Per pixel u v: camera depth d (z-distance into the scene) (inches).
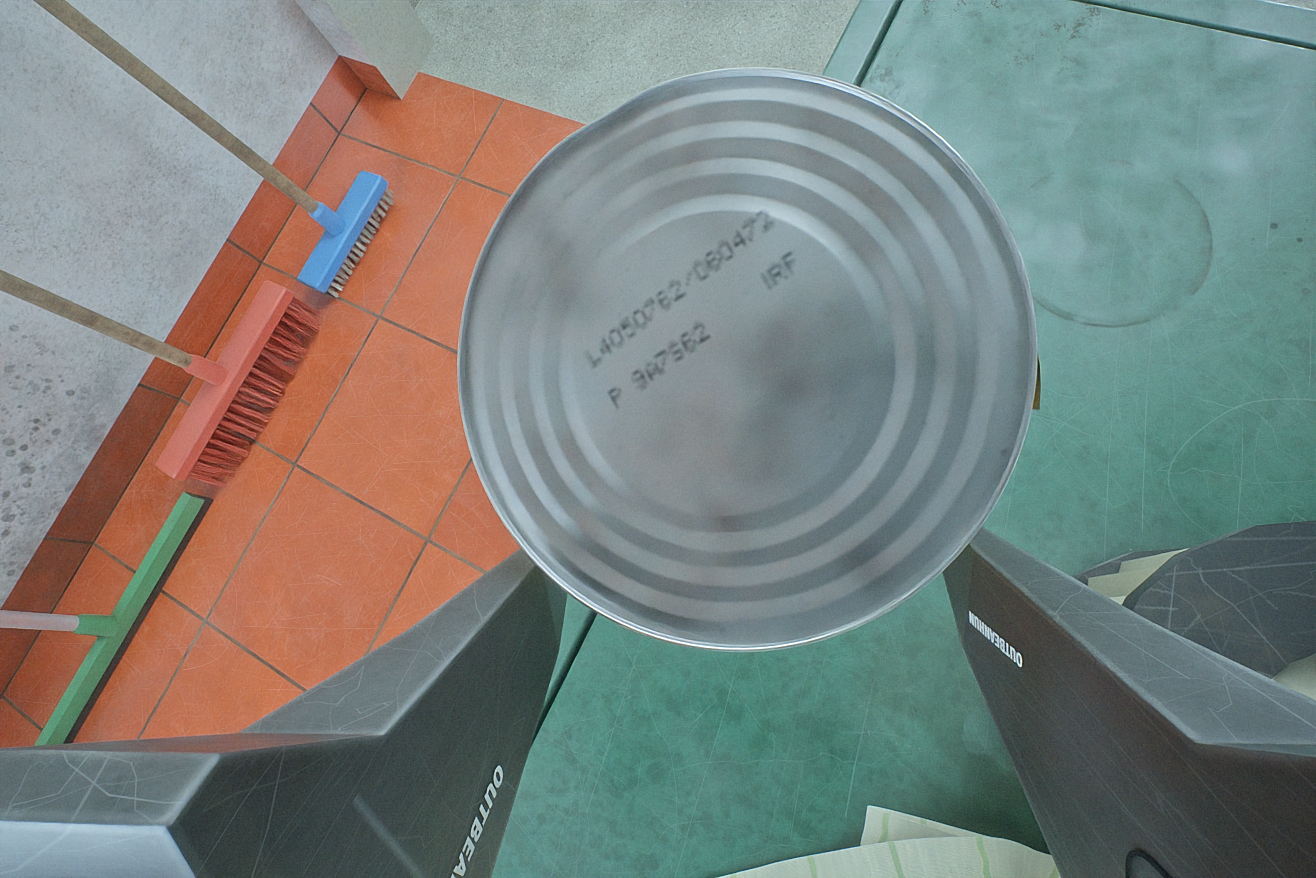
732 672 10.80
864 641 10.51
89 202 47.28
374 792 2.88
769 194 3.67
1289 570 6.92
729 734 10.60
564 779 10.95
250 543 54.17
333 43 57.71
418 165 59.52
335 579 51.90
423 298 56.19
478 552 50.01
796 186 3.61
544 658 4.50
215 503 55.73
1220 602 6.97
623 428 3.90
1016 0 12.49
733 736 10.58
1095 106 11.72
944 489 3.48
